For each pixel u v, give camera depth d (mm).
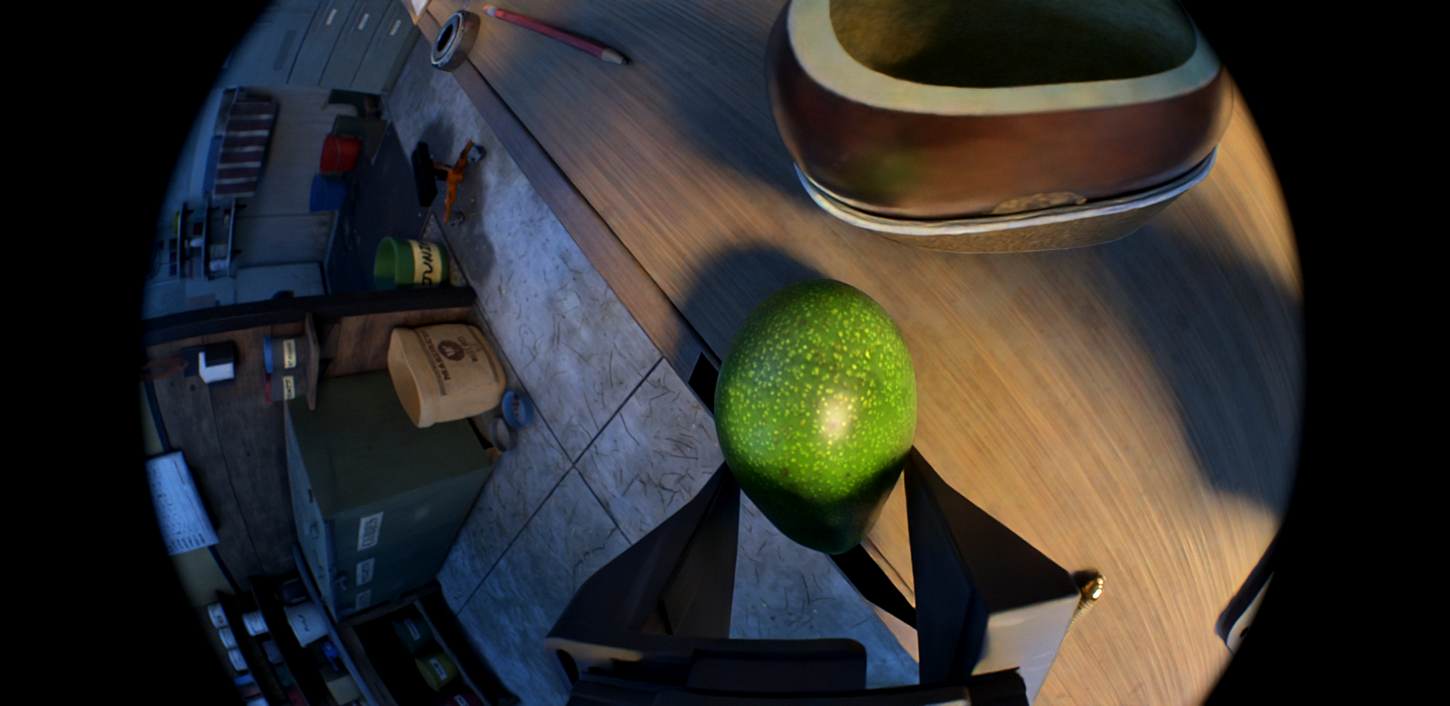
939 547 99
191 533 966
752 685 65
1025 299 129
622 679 74
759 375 113
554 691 1934
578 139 208
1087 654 121
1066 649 126
